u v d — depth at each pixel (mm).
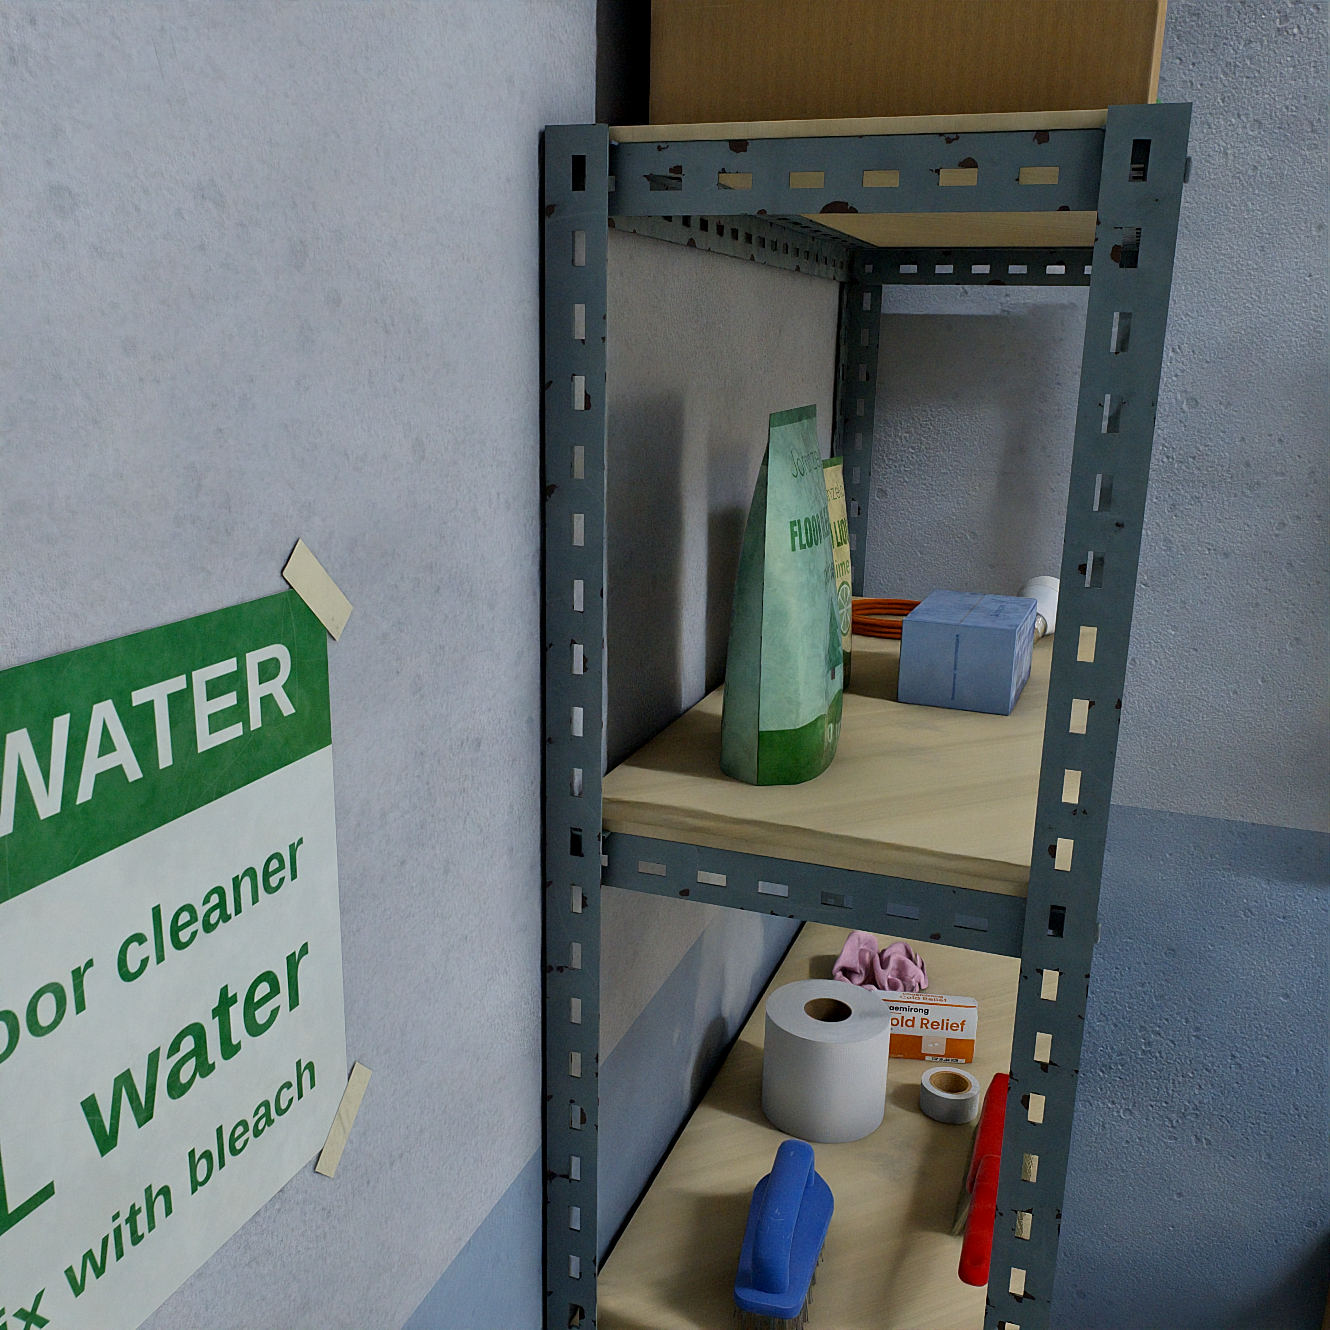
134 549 429
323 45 495
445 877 663
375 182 538
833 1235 983
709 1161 1068
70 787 412
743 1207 1013
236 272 462
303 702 527
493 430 660
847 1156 1079
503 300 656
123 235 410
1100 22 636
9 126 365
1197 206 1304
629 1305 907
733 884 747
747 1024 1285
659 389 883
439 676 635
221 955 494
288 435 501
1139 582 1408
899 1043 1224
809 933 1486
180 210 432
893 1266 952
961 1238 983
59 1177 426
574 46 701
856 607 1345
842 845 733
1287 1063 1475
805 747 831
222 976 496
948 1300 919
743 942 1274
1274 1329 1555
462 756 667
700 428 976
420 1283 686
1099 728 643
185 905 471
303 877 541
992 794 823
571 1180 825
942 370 1428
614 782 828
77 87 386
